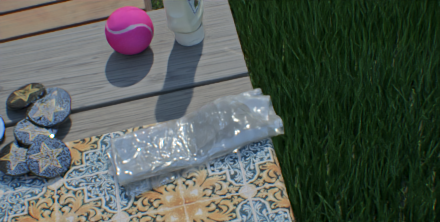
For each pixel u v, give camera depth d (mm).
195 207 940
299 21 1899
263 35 1950
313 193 1610
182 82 1084
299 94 1704
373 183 1610
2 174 1013
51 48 1167
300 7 1883
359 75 1735
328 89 1709
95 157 1012
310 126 1721
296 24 1855
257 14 1853
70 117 1067
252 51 1812
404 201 1576
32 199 979
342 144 1585
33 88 1096
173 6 1067
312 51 1796
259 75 1841
